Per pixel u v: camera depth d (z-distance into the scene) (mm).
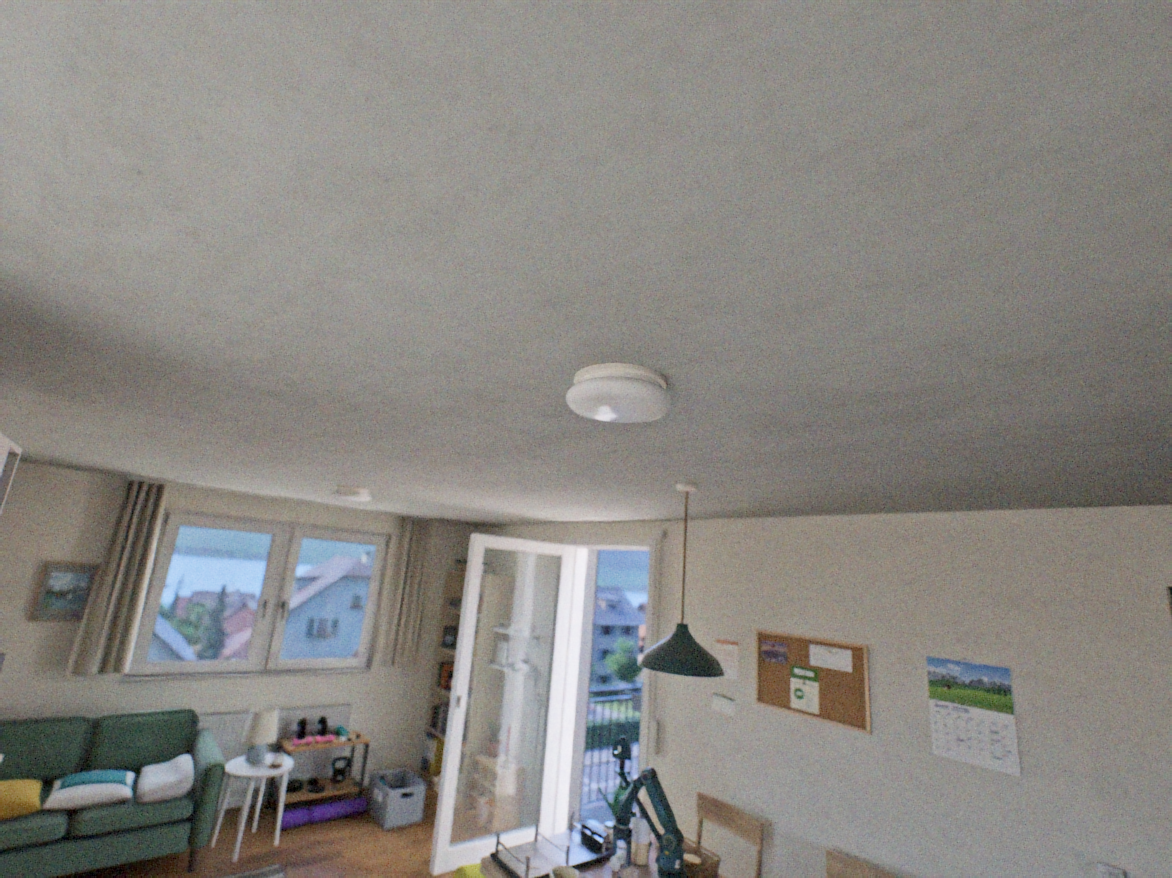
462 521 5398
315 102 541
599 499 3079
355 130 572
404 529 5217
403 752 5023
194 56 502
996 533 2345
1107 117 482
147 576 3950
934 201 600
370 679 4927
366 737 4841
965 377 1046
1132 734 1922
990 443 1439
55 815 2997
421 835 3995
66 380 1612
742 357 1044
